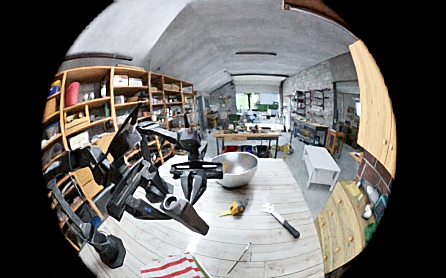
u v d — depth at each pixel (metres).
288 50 1.872
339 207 0.407
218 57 2.803
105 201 1.049
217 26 1.257
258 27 1.193
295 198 0.474
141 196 0.568
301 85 3.600
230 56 2.814
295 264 0.158
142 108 2.035
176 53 1.731
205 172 0.280
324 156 1.551
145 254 0.227
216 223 0.421
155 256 0.234
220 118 7.678
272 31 1.226
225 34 1.563
